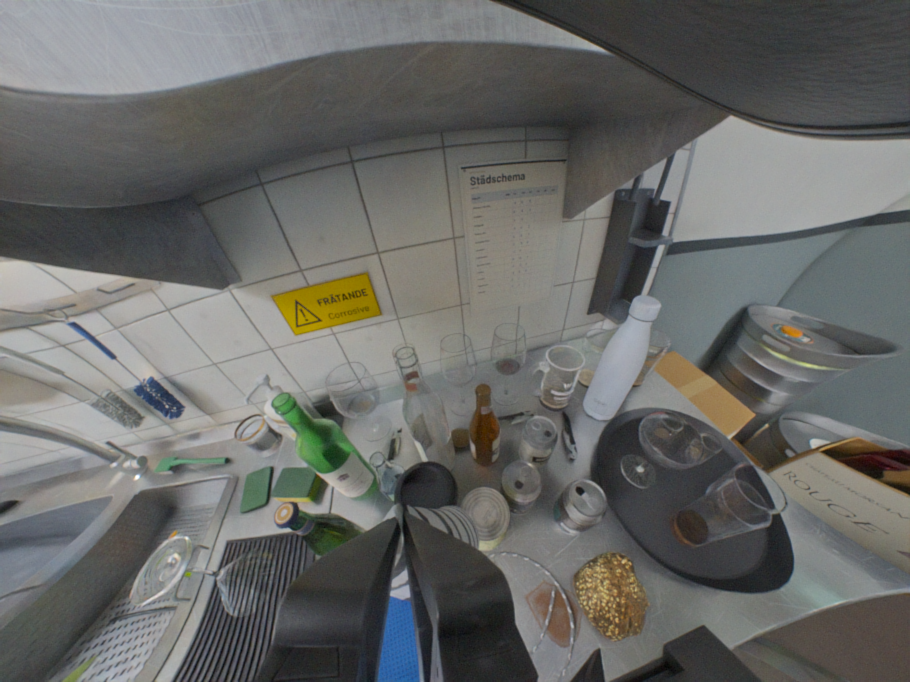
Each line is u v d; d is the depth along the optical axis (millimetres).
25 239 144
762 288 791
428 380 631
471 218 414
